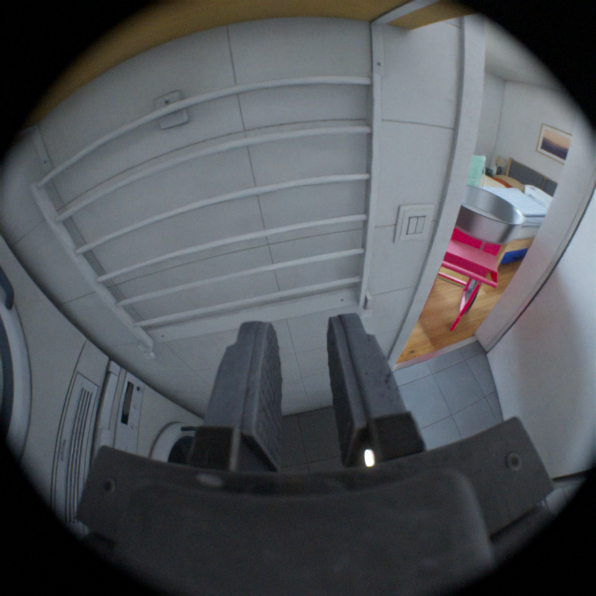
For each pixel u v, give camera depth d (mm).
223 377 57
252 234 337
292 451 1052
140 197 274
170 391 754
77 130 159
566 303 599
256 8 107
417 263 505
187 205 279
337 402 71
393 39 166
